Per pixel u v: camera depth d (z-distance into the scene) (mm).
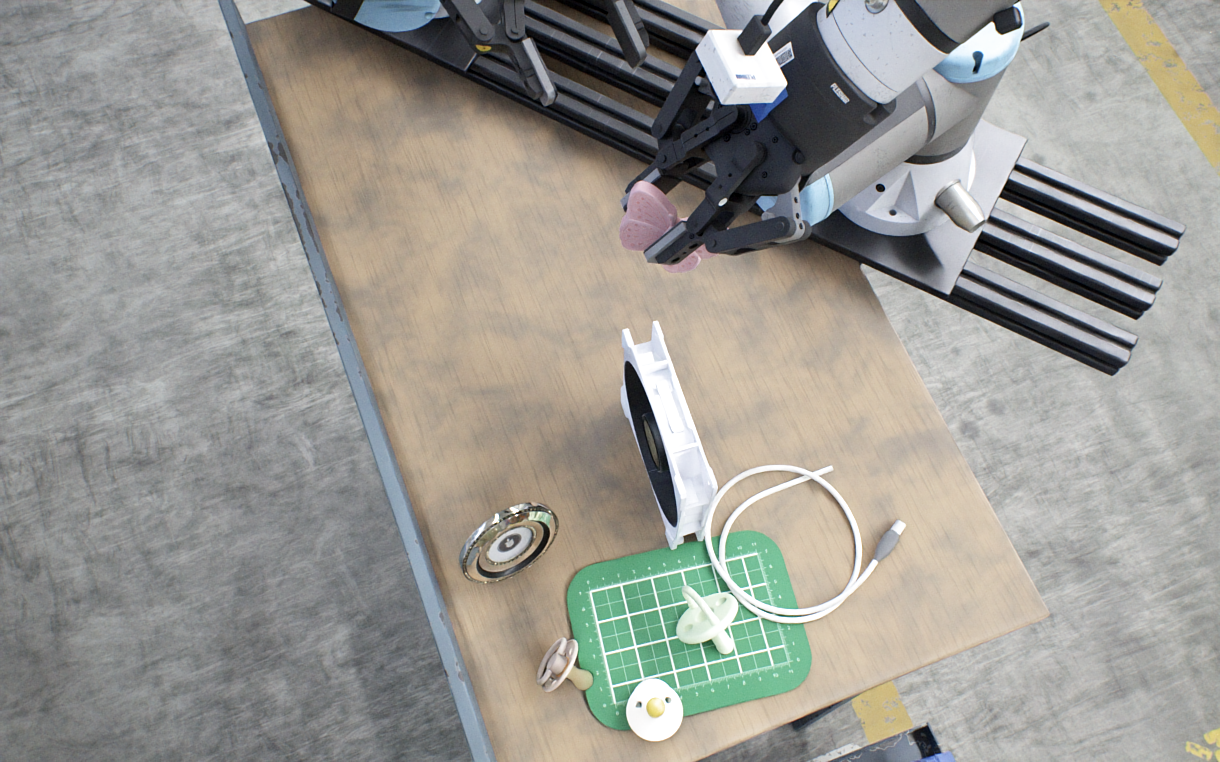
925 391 967
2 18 2305
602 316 990
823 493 932
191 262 2108
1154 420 2015
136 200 2156
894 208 967
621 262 1011
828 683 875
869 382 970
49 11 2314
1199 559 1923
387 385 963
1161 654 1863
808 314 993
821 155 628
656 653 879
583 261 1011
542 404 958
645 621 888
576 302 995
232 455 1969
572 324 987
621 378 968
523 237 1019
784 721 865
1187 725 1822
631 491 931
